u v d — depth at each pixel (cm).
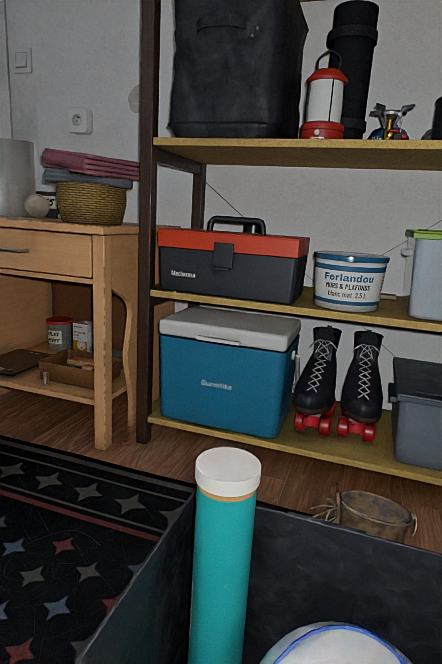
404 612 55.3
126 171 124.2
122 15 145.4
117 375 143.2
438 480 106.9
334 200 137.2
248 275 111.9
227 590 51.9
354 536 55.4
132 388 138.4
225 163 140.3
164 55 143.9
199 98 103.9
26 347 167.5
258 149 107.6
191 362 122.0
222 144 105.8
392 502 81.5
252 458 53.1
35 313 169.6
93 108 155.4
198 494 51.1
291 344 122.3
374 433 119.1
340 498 79.9
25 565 84.4
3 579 81.0
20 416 143.9
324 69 100.1
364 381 119.6
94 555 87.8
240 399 120.0
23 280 161.4
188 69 103.4
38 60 158.0
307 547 57.7
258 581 61.0
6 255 122.4
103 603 77.3
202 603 53.0
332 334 125.9
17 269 122.6
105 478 113.0
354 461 112.5
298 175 138.9
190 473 118.3
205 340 117.6
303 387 119.2
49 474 113.2
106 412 124.1
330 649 45.7
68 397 128.8
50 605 76.3
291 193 140.7
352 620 57.7
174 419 128.4
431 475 107.9
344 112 112.8
